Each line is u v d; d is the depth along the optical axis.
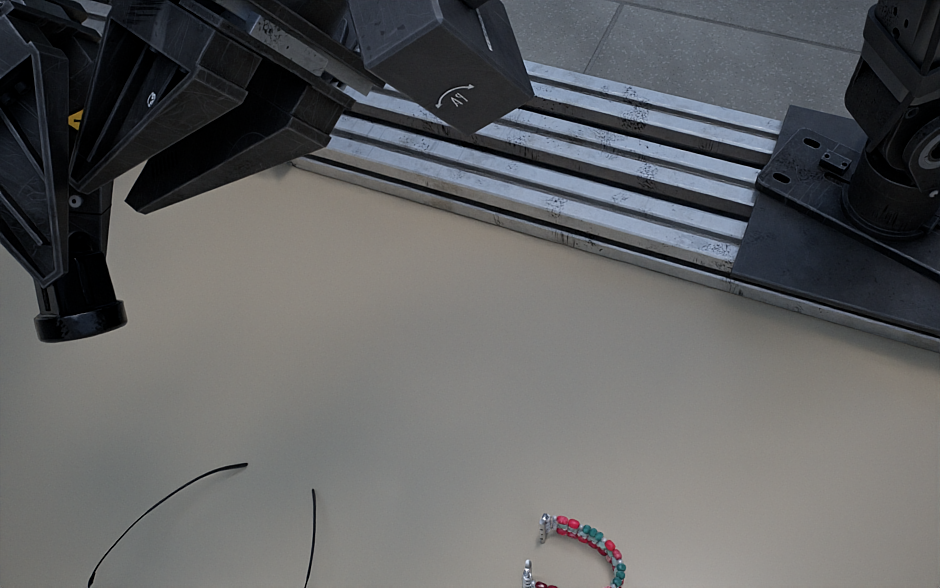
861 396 0.703
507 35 0.360
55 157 0.394
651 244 0.753
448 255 0.800
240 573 0.654
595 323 0.753
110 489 0.695
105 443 0.717
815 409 0.699
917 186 0.651
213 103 0.368
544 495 0.673
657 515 0.660
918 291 0.697
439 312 0.768
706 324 0.747
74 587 0.655
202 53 0.351
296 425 0.717
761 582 0.630
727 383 0.716
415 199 0.832
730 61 2.016
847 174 0.752
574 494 0.672
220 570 0.656
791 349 0.729
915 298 0.694
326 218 0.831
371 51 0.316
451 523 0.665
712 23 2.087
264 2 0.354
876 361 0.719
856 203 0.715
